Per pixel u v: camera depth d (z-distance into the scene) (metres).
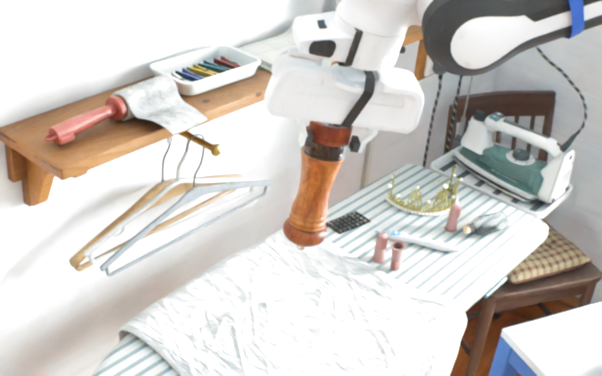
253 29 1.581
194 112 1.285
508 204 1.802
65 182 1.361
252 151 1.740
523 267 2.201
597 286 2.609
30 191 1.275
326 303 1.426
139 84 1.267
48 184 1.254
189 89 1.340
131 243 1.330
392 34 0.950
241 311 1.386
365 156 2.123
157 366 1.255
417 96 1.030
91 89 1.324
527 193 1.805
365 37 0.947
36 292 1.408
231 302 1.404
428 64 1.815
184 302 1.389
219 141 1.640
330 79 1.004
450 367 1.487
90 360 1.596
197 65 1.437
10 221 1.299
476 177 1.909
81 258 1.356
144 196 1.434
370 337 1.357
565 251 2.286
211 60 1.481
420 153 2.379
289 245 1.568
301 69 0.991
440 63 0.896
